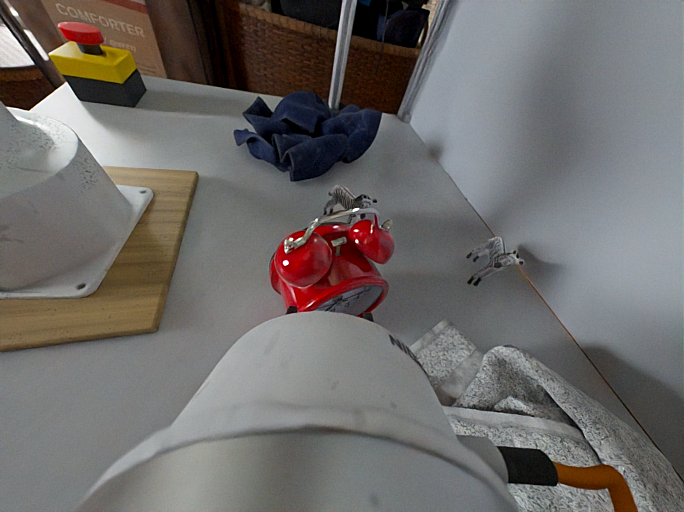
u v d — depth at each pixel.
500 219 0.337
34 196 0.138
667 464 0.160
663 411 0.202
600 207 0.234
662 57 0.194
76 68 0.300
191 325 0.184
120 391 0.151
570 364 0.238
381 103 0.785
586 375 0.235
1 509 0.116
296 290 0.146
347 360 0.055
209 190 0.277
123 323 0.167
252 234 0.251
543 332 0.256
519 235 0.312
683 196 0.187
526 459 0.058
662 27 0.194
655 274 0.202
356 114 0.370
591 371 0.239
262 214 0.272
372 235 0.141
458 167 0.410
